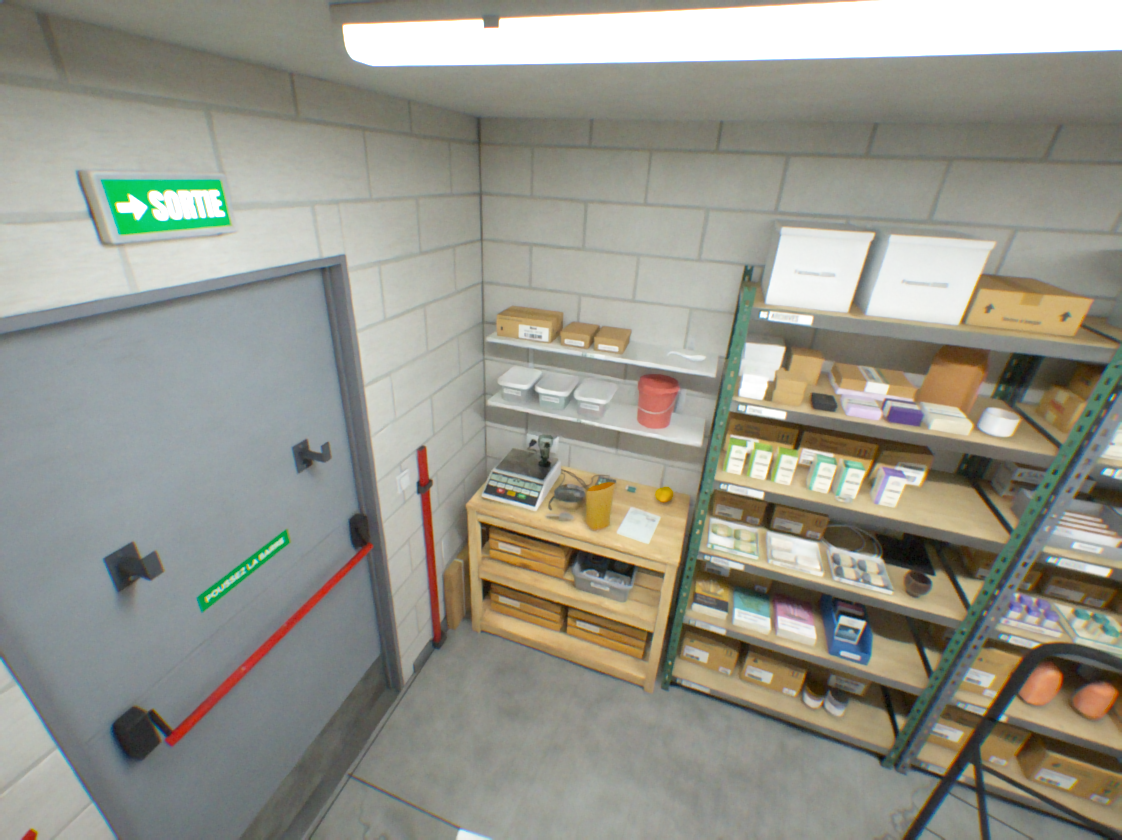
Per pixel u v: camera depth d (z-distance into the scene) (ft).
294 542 5.313
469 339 7.767
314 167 4.396
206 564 4.361
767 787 6.776
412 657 7.904
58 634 3.398
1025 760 6.758
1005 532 5.495
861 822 6.468
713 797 6.636
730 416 6.655
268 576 5.057
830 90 3.607
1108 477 4.777
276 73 3.902
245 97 3.703
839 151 5.655
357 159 4.863
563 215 6.982
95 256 3.007
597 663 8.057
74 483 3.319
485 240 7.533
